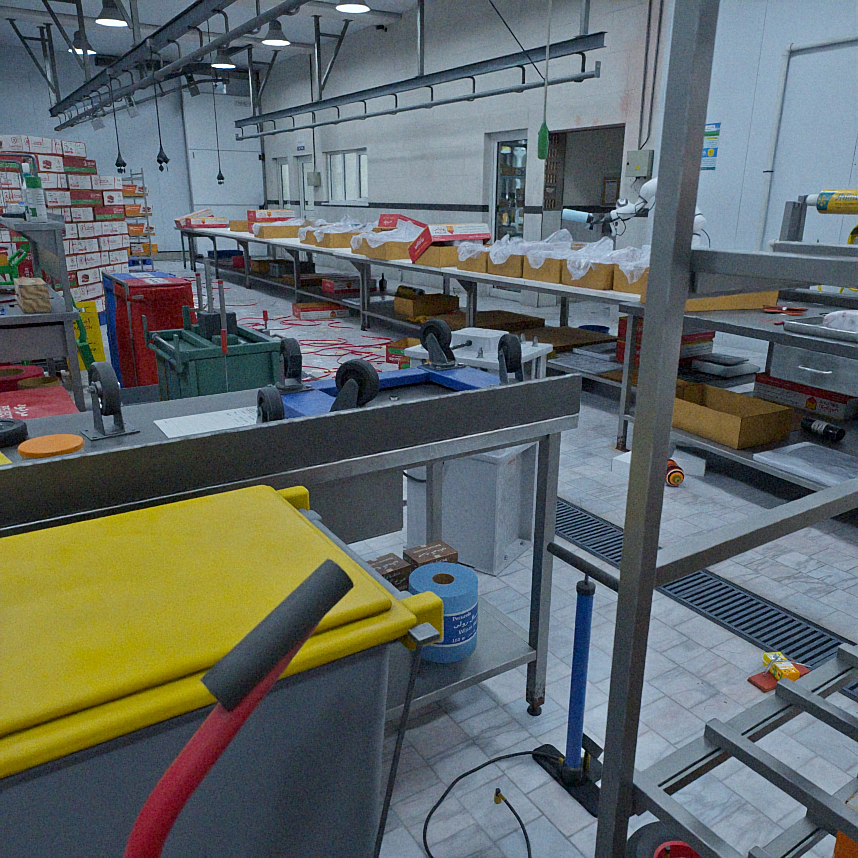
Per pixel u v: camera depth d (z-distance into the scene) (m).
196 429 1.678
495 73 9.704
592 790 1.821
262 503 1.177
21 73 14.301
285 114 12.670
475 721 2.072
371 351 6.968
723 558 0.798
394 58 11.693
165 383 3.623
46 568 0.971
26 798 0.711
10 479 1.174
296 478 1.448
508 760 1.931
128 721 0.724
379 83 12.194
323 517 1.575
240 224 11.496
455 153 10.724
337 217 14.288
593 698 2.170
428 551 2.257
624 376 4.166
